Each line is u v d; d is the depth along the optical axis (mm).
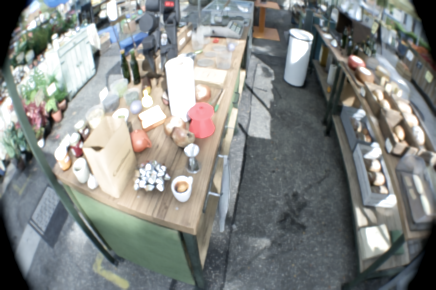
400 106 1206
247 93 2817
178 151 877
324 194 1752
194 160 793
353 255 1322
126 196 722
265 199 1746
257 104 2651
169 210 695
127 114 1031
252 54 3729
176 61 911
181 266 984
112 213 810
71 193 891
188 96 942
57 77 2574
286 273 1312
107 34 4078
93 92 2957
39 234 1319
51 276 1092
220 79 1210
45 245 1266
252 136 2259
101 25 6399
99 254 1344
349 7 2065
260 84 2989
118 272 1274
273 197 1757
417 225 608
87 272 1219
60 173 769
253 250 1450
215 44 1683
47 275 1083
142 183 710
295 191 1790
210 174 829
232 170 1956
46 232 1360
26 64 2206
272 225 1582
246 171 1948
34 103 1996
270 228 1566
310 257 1374
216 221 1615
